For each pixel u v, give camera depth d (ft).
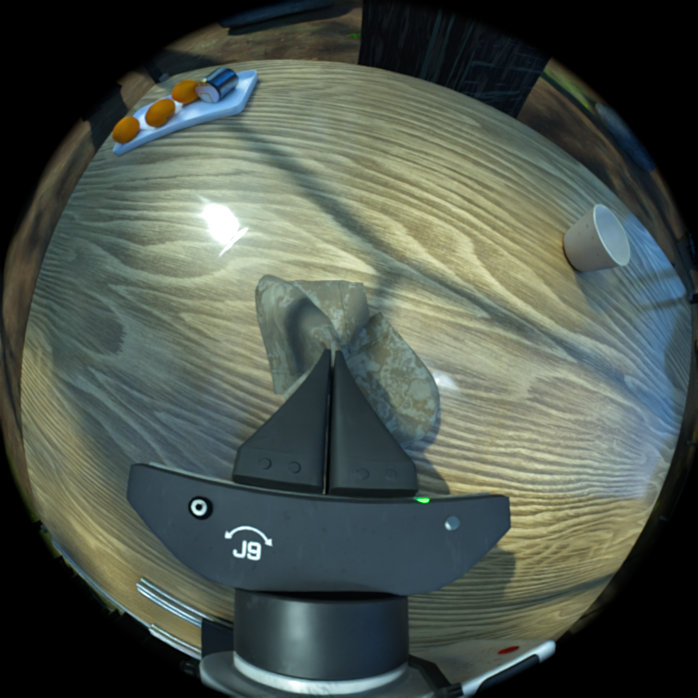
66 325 0.936
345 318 0.931
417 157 0.974
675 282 1.005
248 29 3.512
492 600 0.945
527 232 0.976
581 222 0.792
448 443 0.956
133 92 3.424
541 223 0.978
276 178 0.963
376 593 0.221
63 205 3.344
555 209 0.982
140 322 0.945
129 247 0.949
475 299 0.966
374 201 0.967
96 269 0.944
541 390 0.965
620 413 0.972
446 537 0.273
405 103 0.980
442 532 0.278
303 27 3.523
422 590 0.228
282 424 0.377
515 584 0.948
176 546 0.212
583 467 0.963
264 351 0.952
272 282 0.814
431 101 0.984
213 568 0.206
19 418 3.223
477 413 0.959
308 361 0.672
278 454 0.340
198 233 0.955
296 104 0.972
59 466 0.918
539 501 0.957
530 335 0.967
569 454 0.963
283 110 0.971
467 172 0.976
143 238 0.951
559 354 0.969
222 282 0.953
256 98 0.971
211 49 3.451
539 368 0.966
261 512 0.265
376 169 0.970
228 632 0.804
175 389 0.944
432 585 0.231
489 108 0.990
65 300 0.938
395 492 0.345
